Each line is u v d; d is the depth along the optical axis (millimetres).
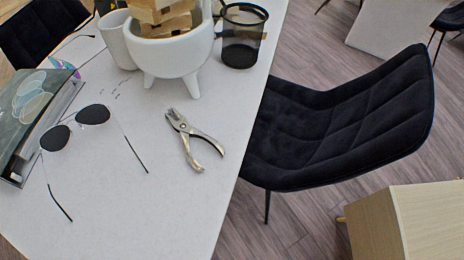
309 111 709
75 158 317
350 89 575
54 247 256
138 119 348
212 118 345
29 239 259
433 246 501
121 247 258
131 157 316
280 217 1002
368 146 323
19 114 303
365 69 1486
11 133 281
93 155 319
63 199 287
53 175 304
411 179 1068
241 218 1005
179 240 263
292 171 551
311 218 995
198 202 284
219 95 367
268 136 684
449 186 587
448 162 1111
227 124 339
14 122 294
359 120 468
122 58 360
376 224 652
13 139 275
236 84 379
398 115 302
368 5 1235
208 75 391
